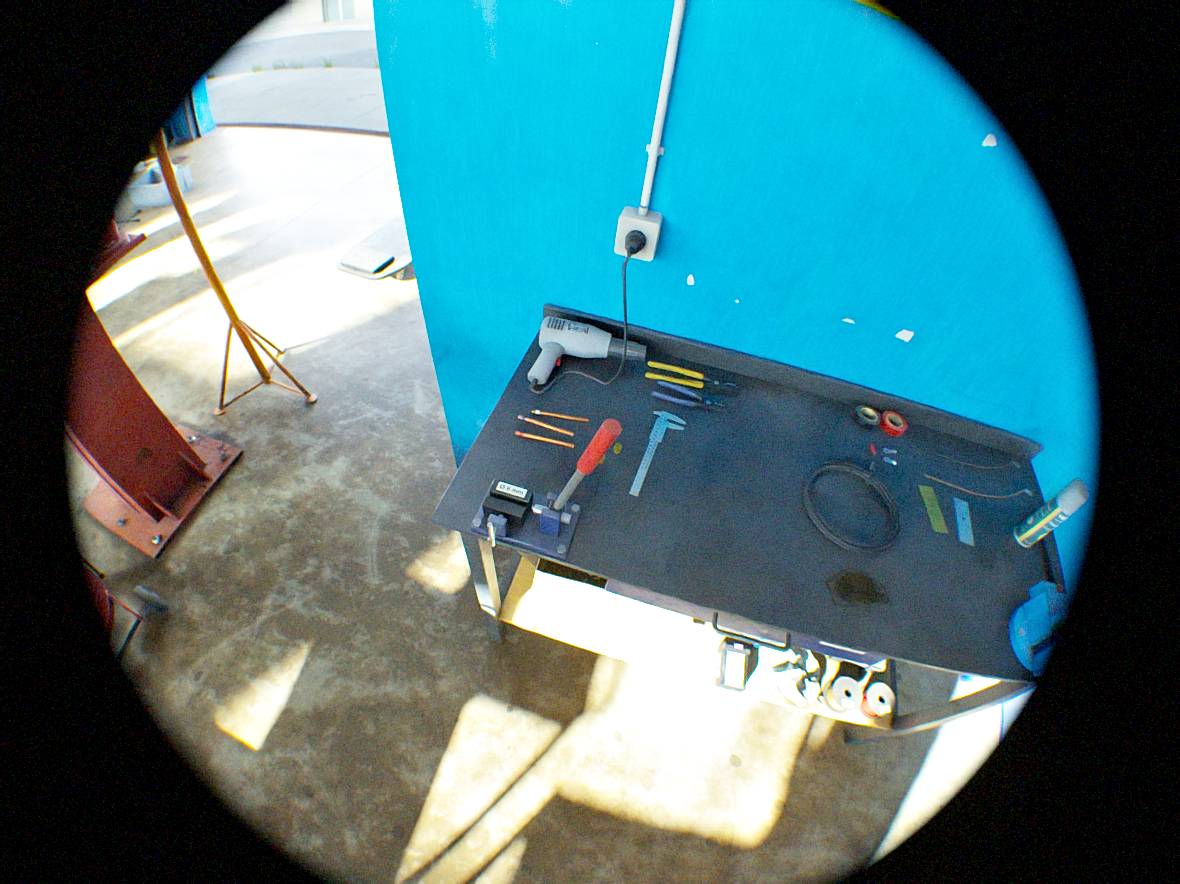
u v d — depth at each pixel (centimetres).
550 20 67.5
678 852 110.3
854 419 100.9
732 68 66.0
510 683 136.4
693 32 63.7
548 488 82.6
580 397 98.0
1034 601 68.8
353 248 269.1
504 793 117.1
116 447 130.4
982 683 142.3
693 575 74.2
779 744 129.9
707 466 89.0
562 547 73.5
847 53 59.1
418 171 94.5
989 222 68.9
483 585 104.0
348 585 150.7
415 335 235.8
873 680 119.9
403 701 129.8
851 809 117.4
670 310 103.2
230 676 126.7
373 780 115.2
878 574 76.6
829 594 73.7
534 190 91.2
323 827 105.0
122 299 240.9
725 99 69.8
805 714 135.9
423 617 146.7
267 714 121.8
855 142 68.2
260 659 131.6
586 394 98.8
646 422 95.0
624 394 99.8
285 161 381.9
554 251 100.4
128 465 136.6
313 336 229.4
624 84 72.3
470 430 162.1
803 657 123.2
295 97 536.0
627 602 112.3
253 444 183.3
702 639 125.3
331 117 472.7
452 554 161.7
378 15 71.6
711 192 81.8
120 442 131.7
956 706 91.2
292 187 344.9
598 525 78.6
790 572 75.9
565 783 120.1
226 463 173.7
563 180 88.0
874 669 118.2
